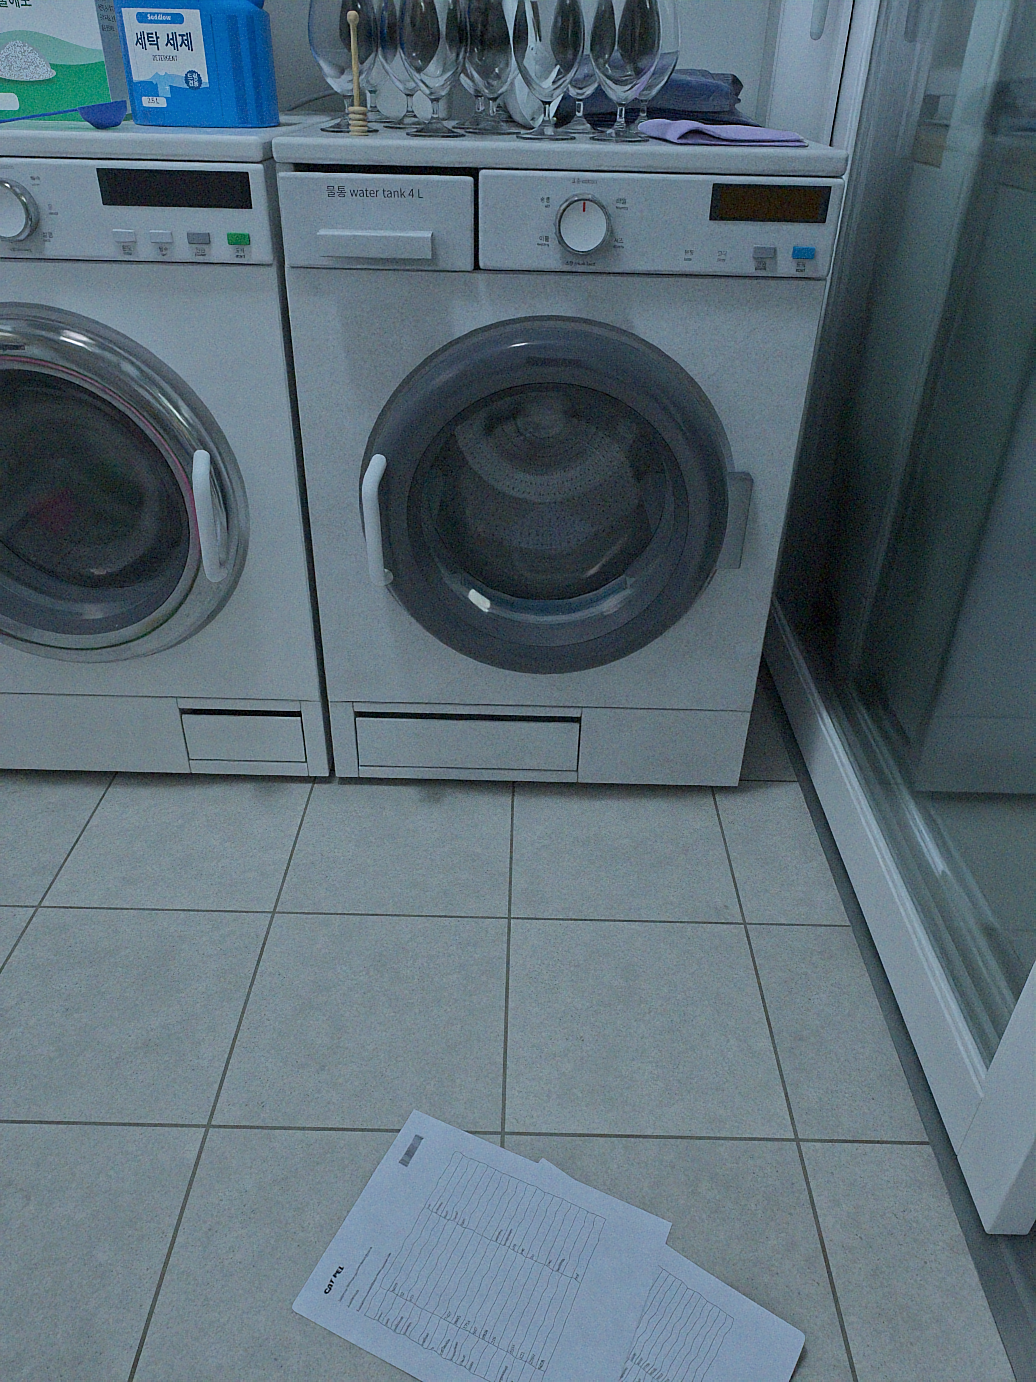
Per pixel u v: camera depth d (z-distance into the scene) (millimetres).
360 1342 841
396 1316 859
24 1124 1006
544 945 1224
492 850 1369
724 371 1147
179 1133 1001
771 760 1560
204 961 1191
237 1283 880
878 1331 858
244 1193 950
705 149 1023
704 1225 933
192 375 1157
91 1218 926
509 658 1302
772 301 1105
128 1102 1029
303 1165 975
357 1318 857
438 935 1234
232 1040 1097
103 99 1140
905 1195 962
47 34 1107
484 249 1073
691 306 1109
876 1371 832
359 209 1053
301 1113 1023
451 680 1378
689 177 1034
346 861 1344
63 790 1460
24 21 1101
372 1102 1035
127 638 1295
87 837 1374
